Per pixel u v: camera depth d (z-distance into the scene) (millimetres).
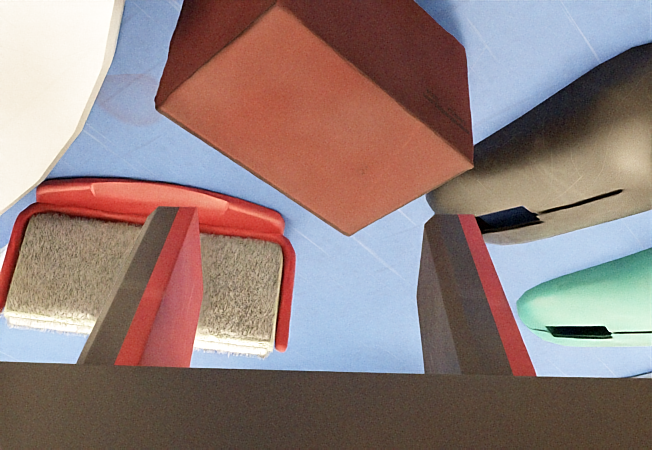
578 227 287
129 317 108
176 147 290
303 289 363
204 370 81
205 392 78
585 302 336
